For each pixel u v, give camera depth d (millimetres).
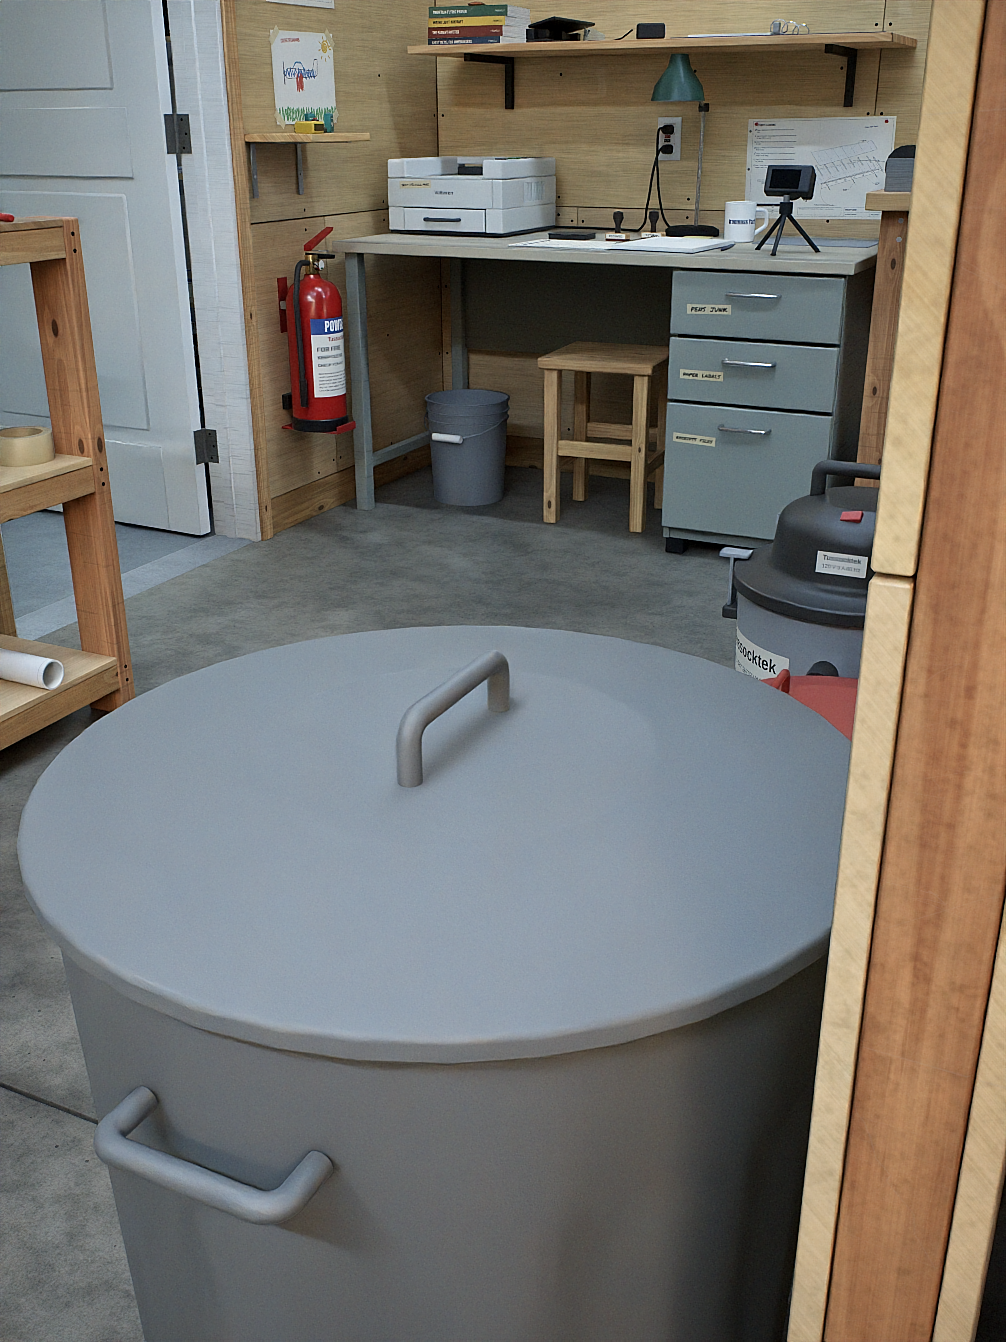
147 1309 769
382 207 3847
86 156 3324
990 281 325
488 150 4005
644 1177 628
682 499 3379
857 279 3137
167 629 2952
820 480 1948
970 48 310
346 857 660
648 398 3508
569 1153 605
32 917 1884
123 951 610
